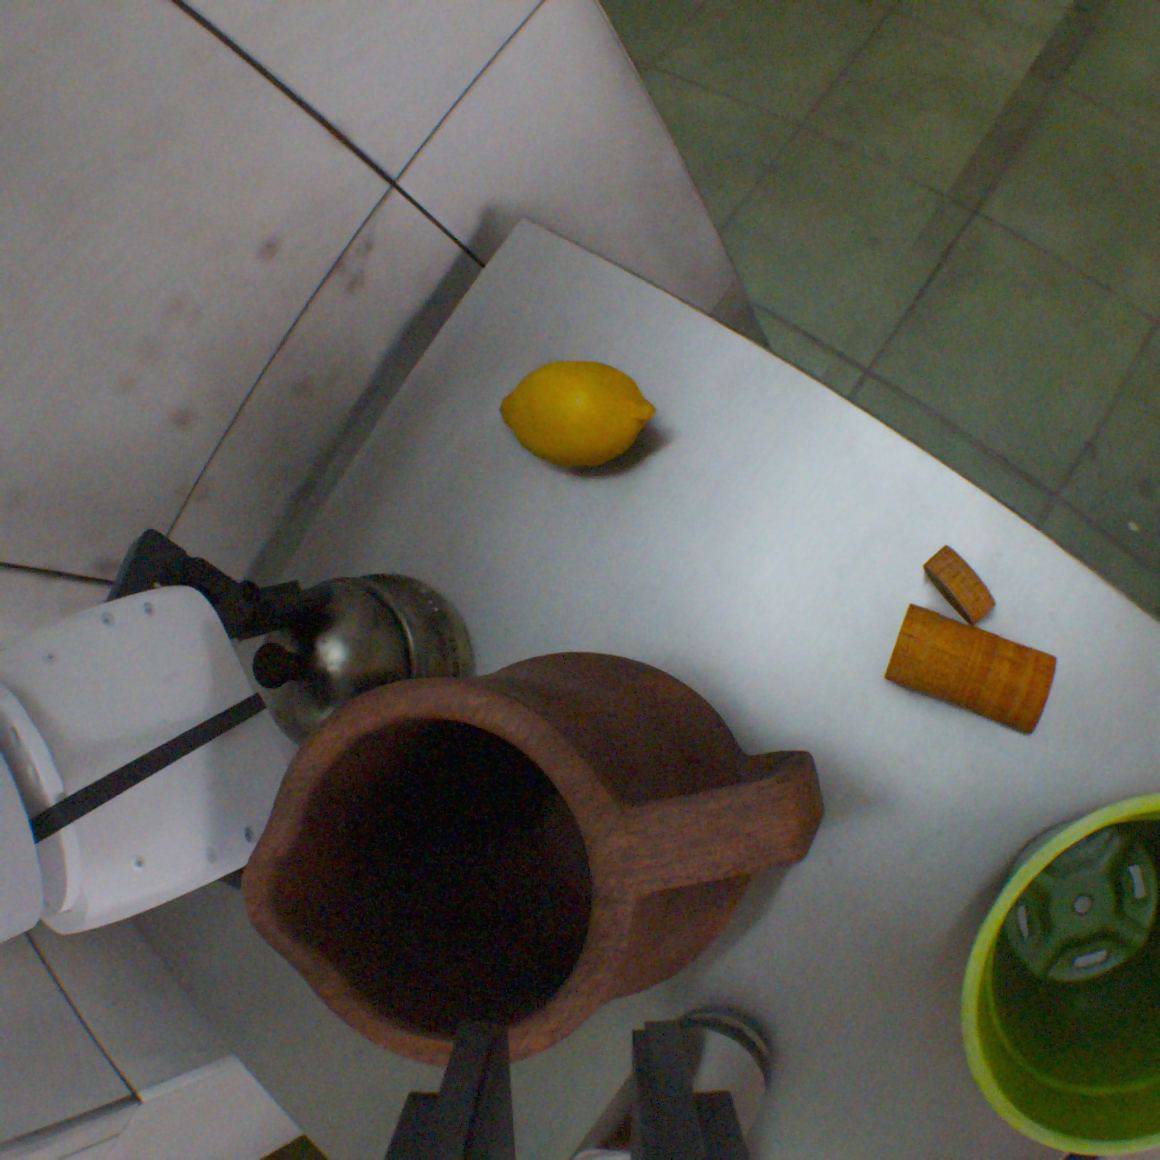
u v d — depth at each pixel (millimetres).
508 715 210
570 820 372
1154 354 927
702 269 680
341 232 384
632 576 385
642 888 194
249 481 443
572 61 418
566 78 424
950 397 1031
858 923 330
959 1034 306
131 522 391
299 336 407
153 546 295
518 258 427
